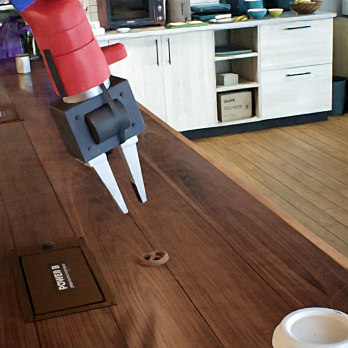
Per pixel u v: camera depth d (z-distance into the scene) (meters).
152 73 5.260
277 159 4.976
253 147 5.292
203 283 0.948
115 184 0.955
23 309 0.906
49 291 0.949
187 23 5.313
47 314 0.890
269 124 5.766
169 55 5.214
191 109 5.441
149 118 1.846
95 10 5.579
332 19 5.583
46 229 1.162
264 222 1.135
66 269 1.009
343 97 6.027
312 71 5.665
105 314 0.884
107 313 0.886
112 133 0.892
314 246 1.038
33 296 0.938
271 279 0.947
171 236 1.104
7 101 2.160
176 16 5.401
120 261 1.028
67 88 0.868
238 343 0.803
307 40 5.570
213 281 0.951
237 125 5.680
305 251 1.023
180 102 5.397
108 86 0.894
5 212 1.248
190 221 1.158
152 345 0.810
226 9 5.473
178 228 1.133
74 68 0.854
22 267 1.052
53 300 0.924
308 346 0.603
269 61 5.523
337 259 0.992
